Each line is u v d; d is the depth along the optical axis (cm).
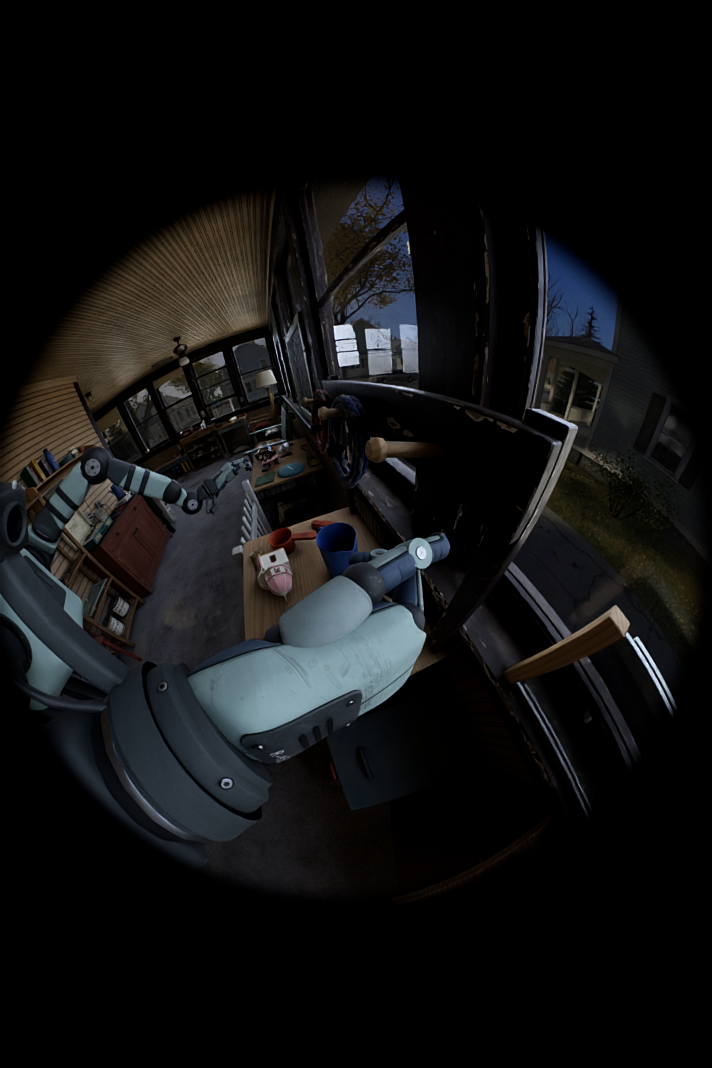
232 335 272.0
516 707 22.9
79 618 19.3
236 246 48.9
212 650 123.9
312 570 63.0
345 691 5.4
